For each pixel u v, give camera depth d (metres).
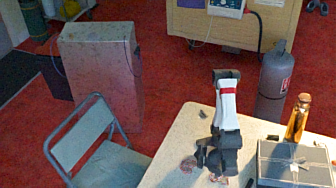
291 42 2.615
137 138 2.581
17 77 3.220
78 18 4.009
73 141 1.640
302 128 1.466
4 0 3.365
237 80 1.249
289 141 1.531
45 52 2.622
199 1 2.684
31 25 3.545
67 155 1.610
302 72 3.051
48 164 2.445
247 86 2.952
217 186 1.395
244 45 2.806
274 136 1.539
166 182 1.422
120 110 2.472
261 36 2.619
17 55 3.496
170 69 3.189
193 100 2.858
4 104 2.945
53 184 2.317
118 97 2.389
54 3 3.896
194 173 1.448
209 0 2.596
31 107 2.904
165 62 3.274
